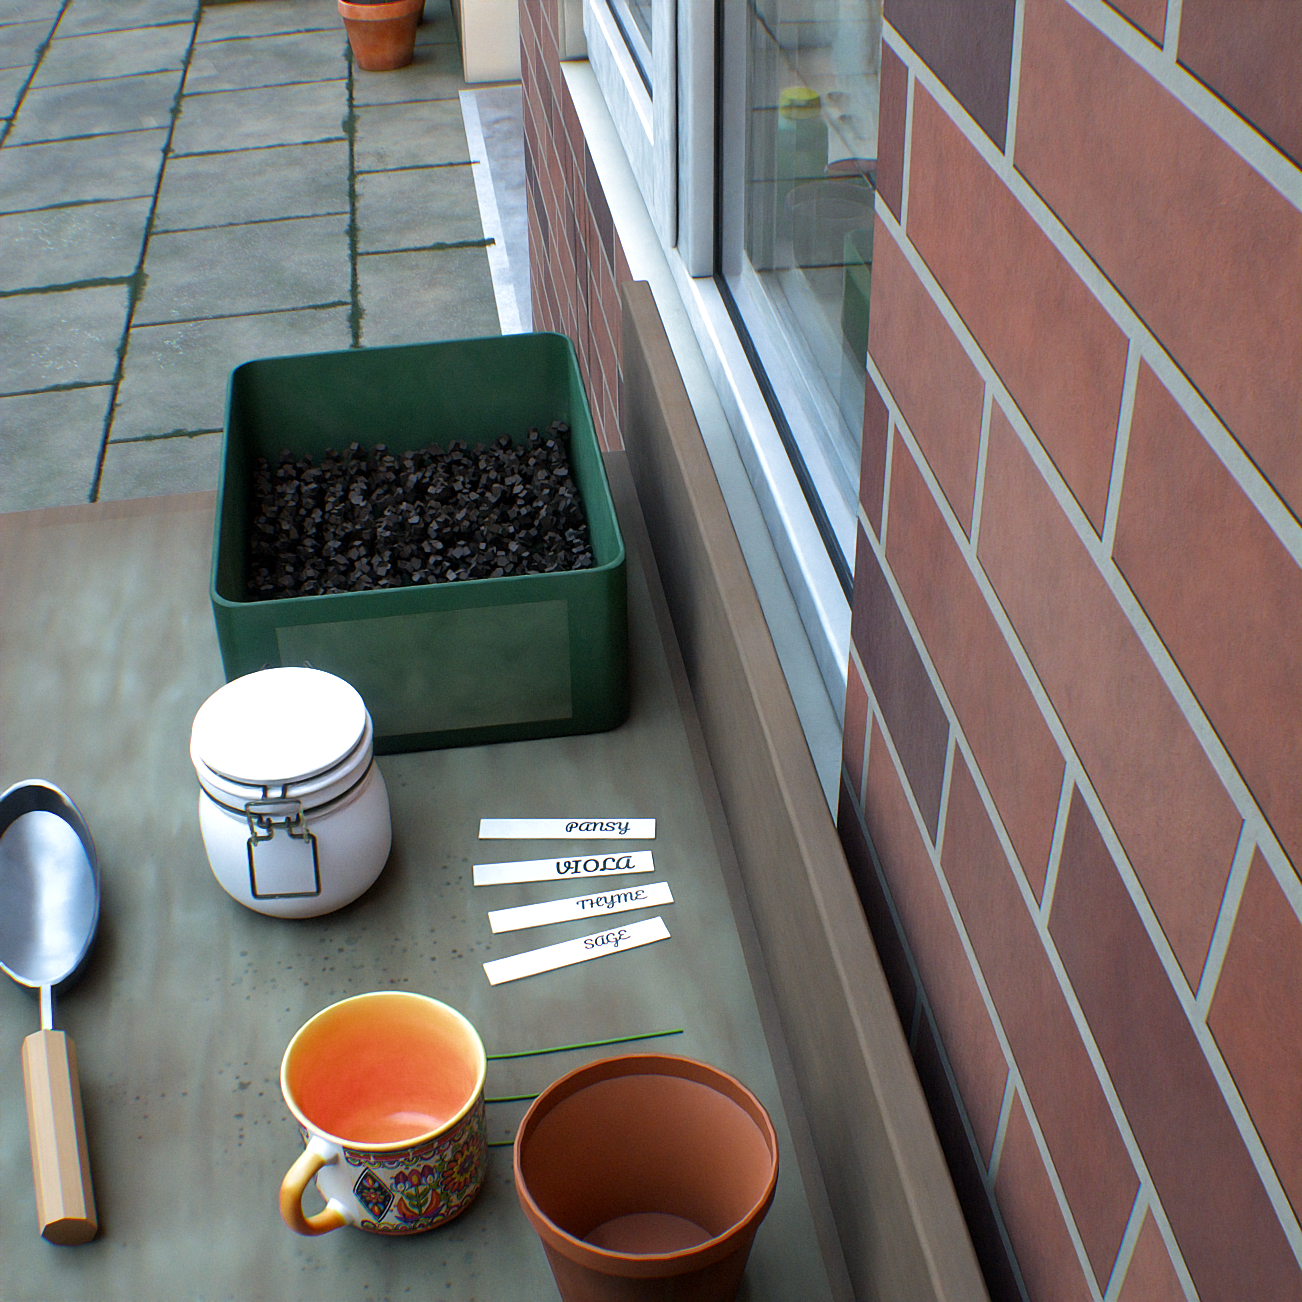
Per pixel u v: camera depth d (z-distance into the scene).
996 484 0.624
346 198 3.939
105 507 1.335
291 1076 0.803
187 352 3.373
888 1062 0.731
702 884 1.015
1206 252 0.432
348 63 4.696
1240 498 0.430
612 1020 0.936
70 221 3.907
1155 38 0.442
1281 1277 0.433
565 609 1.059
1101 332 0.509
